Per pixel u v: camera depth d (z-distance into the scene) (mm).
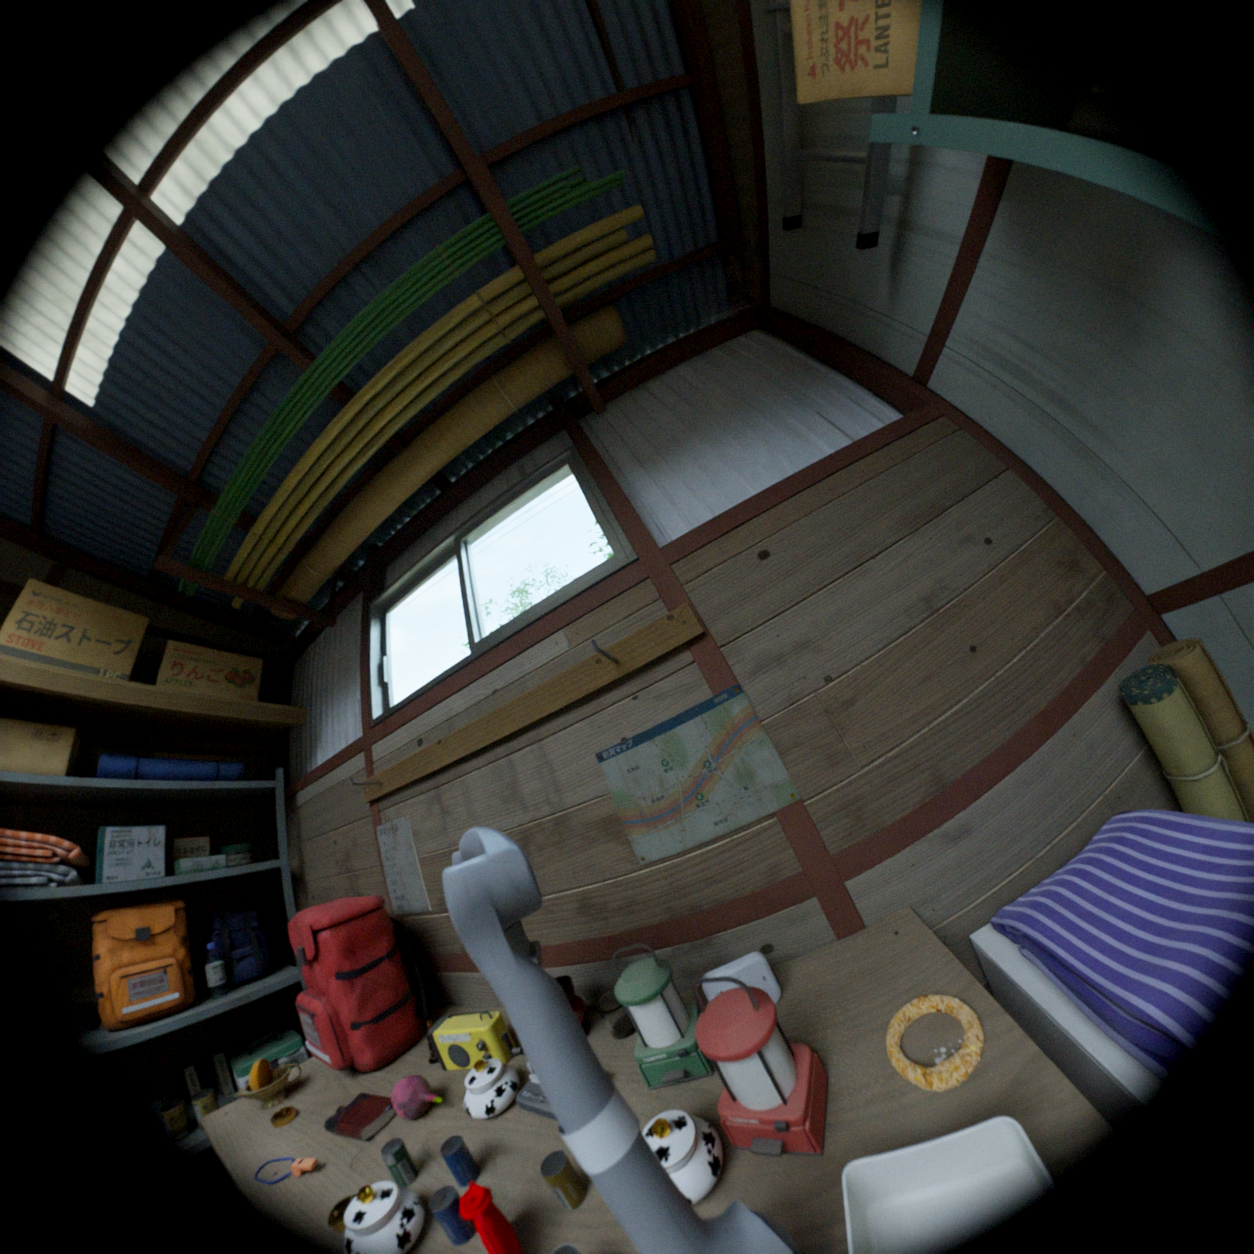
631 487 989
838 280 675
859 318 711
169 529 746
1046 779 339
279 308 548
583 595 795
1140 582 321
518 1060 320
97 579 571
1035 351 348
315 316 629
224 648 1147
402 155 395
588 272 632
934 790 420
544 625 804
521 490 1065
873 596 570
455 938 591
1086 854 209
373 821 794
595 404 969
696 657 650
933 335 544
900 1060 144
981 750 408
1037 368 364
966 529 532
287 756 1235
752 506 723
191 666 754
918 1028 170
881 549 590
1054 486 456
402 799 784
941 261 399
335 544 959
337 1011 313
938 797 412
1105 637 348
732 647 637
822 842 458
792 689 571
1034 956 173
